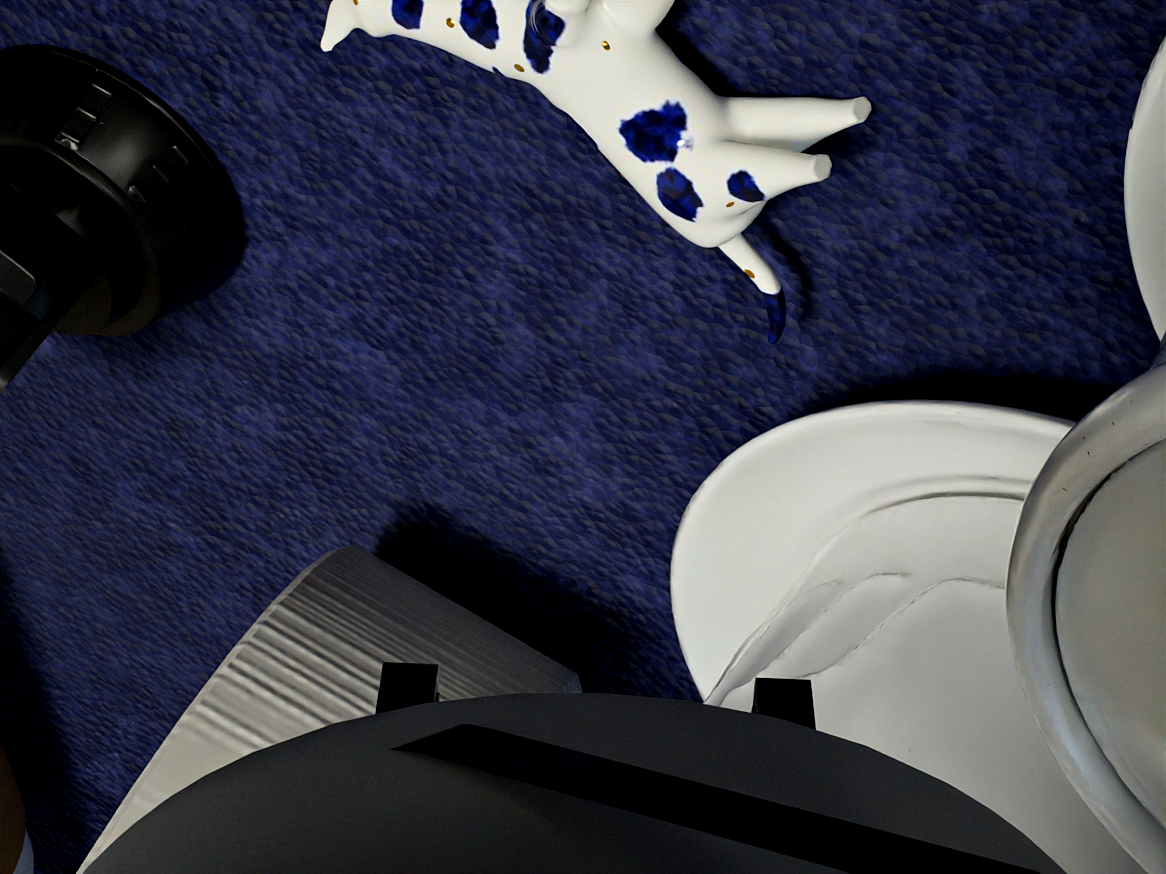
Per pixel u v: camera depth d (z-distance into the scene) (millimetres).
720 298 415
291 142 434
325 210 441
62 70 440
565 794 193
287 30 418
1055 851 357
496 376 449
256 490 499
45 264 419
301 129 431
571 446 453
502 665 452
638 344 430
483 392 453
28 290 419
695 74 380
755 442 406
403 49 410
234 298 466
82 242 437
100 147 436
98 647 558
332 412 474
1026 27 356
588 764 191
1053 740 317
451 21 383
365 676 435
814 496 415
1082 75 358
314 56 419
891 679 375
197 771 418
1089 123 363
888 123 378
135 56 437
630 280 421
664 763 197
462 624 458
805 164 369
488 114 411
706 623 442
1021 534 298
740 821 178
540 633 490
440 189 426
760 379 423
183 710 559
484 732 199
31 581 552
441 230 432
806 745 203
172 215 441
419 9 385
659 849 188
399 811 193
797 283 406
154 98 440
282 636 435
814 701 377
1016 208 378
